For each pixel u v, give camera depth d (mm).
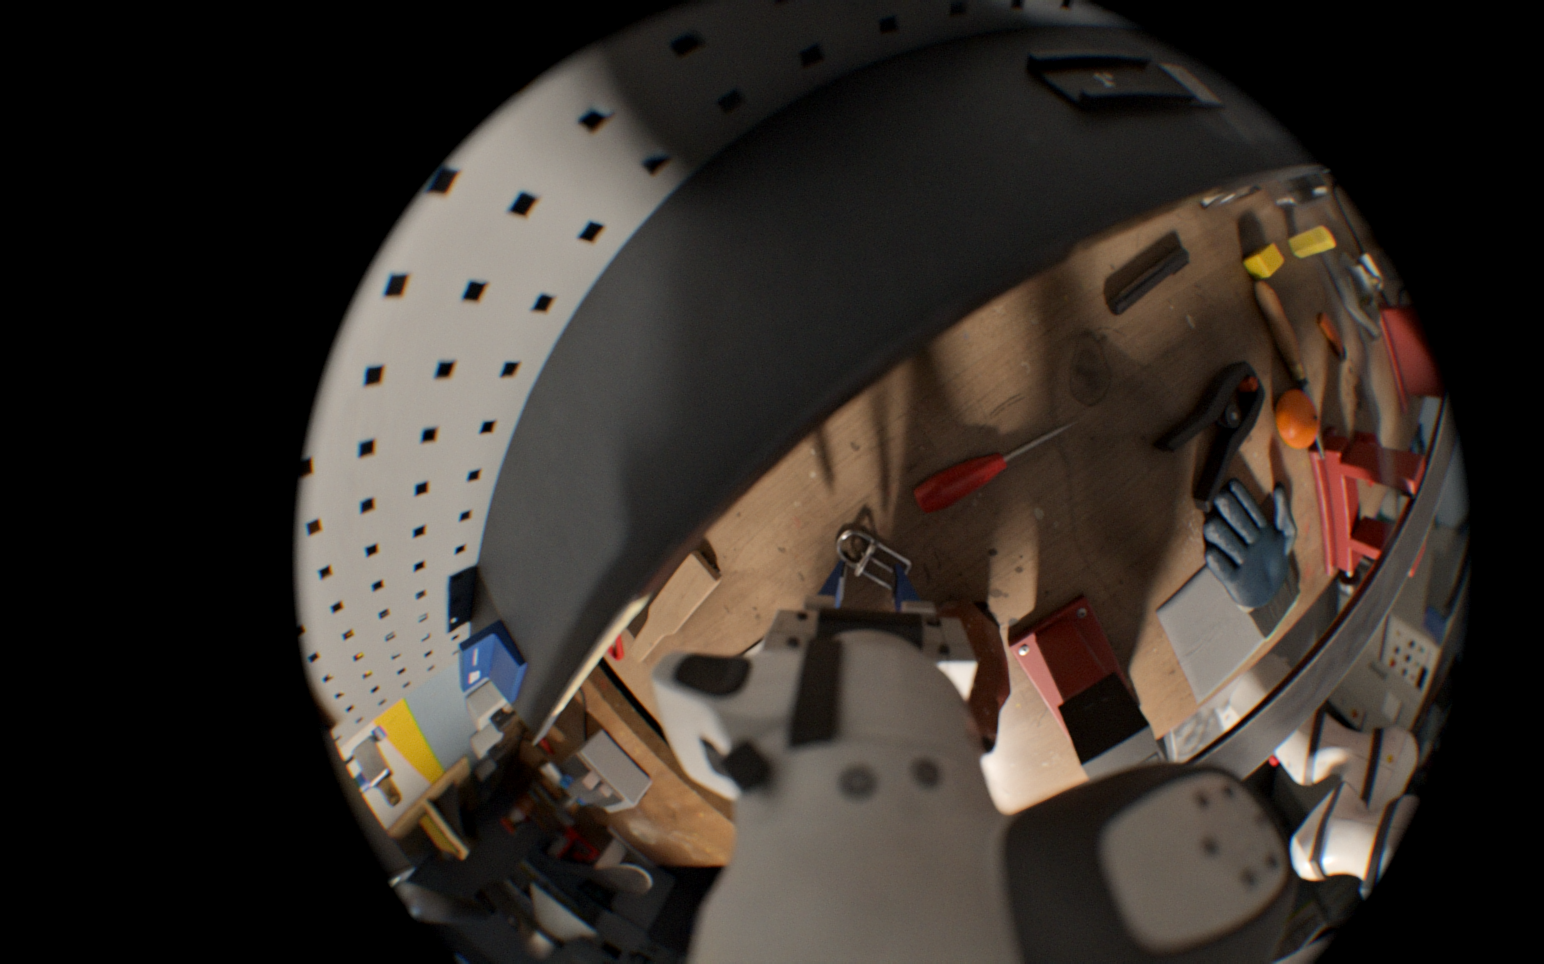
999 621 335
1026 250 83
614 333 105
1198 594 297
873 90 61
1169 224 185
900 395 286
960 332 263
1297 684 142
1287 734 155
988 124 64
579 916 1708
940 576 329
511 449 128
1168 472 270
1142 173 60
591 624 151
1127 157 59
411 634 111
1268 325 191
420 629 122
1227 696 427
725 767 76
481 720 291
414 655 121
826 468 313
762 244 91
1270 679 358
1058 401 269
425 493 84
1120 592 311
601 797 425
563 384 114
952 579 329
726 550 349
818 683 104
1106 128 54
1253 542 254
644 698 444
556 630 159
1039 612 328
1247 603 271
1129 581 306
